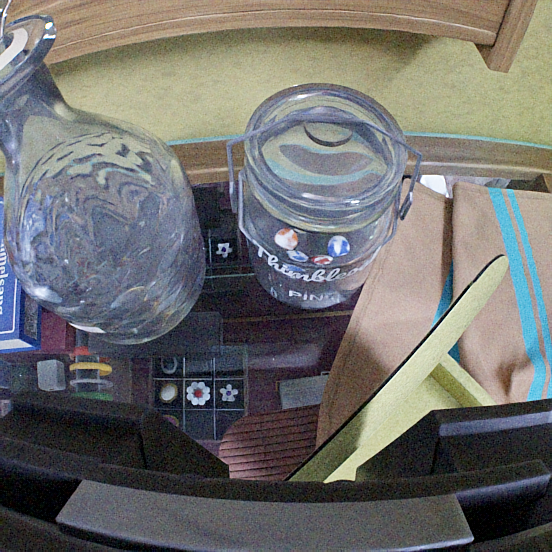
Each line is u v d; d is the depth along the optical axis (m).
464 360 0.267
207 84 0.310
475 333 0.284
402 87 0.318
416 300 0.301
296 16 0.188
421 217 0.322
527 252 0.312
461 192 0.317
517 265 0.308
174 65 0.287
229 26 0.193
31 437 0.056
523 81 0.291
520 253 0.312
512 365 0.278
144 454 0.063
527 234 0.317
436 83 0.310
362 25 0.193
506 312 0.296
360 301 0.302
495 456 0.051
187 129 0.360
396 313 0.298
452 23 0.185
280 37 0.269
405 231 0.318
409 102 0.335
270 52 0.283
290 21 0.192
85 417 0.062
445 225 0.320
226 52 0.280
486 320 0.293
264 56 0.286
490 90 0.310
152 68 0.286
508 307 0.297
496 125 0.355
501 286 0.302
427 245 0.315
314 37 0.270
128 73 0.287
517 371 0.271
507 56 0.196
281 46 0.277
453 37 0.194
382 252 0.313
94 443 0.057
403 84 0.314
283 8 0.183
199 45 0.271
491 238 0.313
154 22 0.184
